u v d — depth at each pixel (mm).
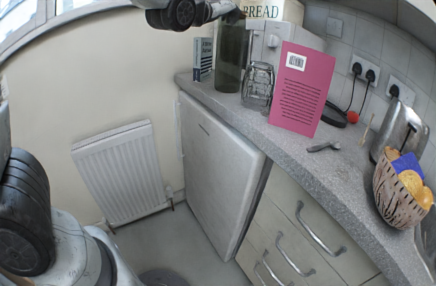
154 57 659
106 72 568
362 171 279
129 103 709
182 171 1149
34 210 84
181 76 732
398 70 279
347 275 234
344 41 473
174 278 802
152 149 813
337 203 228
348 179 260
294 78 317
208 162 678
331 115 474
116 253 257
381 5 168
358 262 210
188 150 864
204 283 830
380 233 156
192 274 870
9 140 75
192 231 1106
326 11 474
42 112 442
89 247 178
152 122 834
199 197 926
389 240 138
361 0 242
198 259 950
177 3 193
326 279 296
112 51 535
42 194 114
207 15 269
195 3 221
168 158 1021
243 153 451
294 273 415
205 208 887
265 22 456
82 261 144
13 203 58
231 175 542
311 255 343
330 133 402
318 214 311
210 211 828
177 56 716
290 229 404
